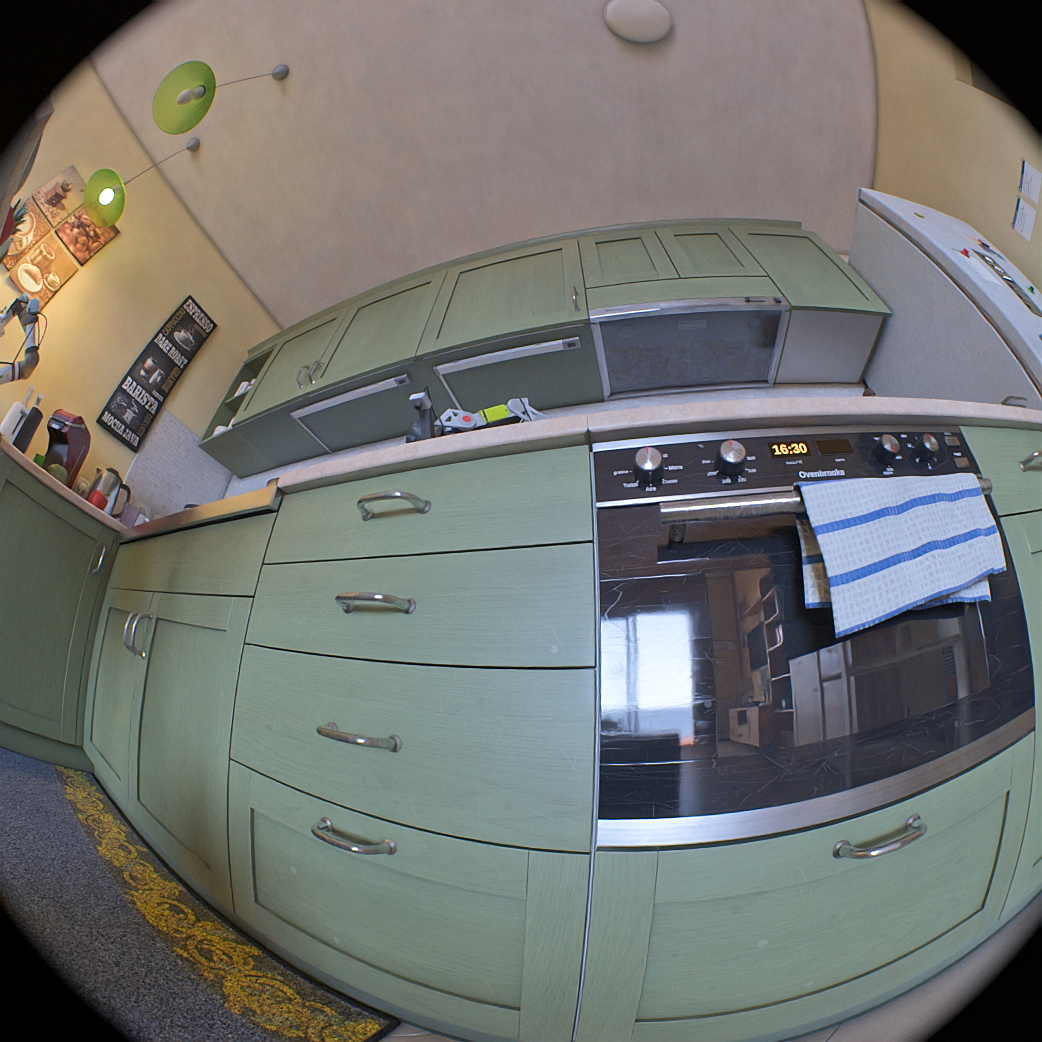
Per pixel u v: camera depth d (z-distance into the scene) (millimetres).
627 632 379
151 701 534
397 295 1424
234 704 468
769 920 204
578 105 1020
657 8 464
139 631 628
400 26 587
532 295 1132
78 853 201
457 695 395
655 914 246
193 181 1015
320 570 524
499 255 1372
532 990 216
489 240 1710
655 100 942
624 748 330
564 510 459
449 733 379
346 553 523
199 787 421
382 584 483
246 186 1181
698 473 433
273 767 405
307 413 1332
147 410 1244
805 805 249
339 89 838
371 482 570
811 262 922
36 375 606
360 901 306
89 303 788
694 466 438
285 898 315
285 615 508
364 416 1380
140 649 602
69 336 733
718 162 1166
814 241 966
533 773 340
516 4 533
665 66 766
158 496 1344
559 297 1089
